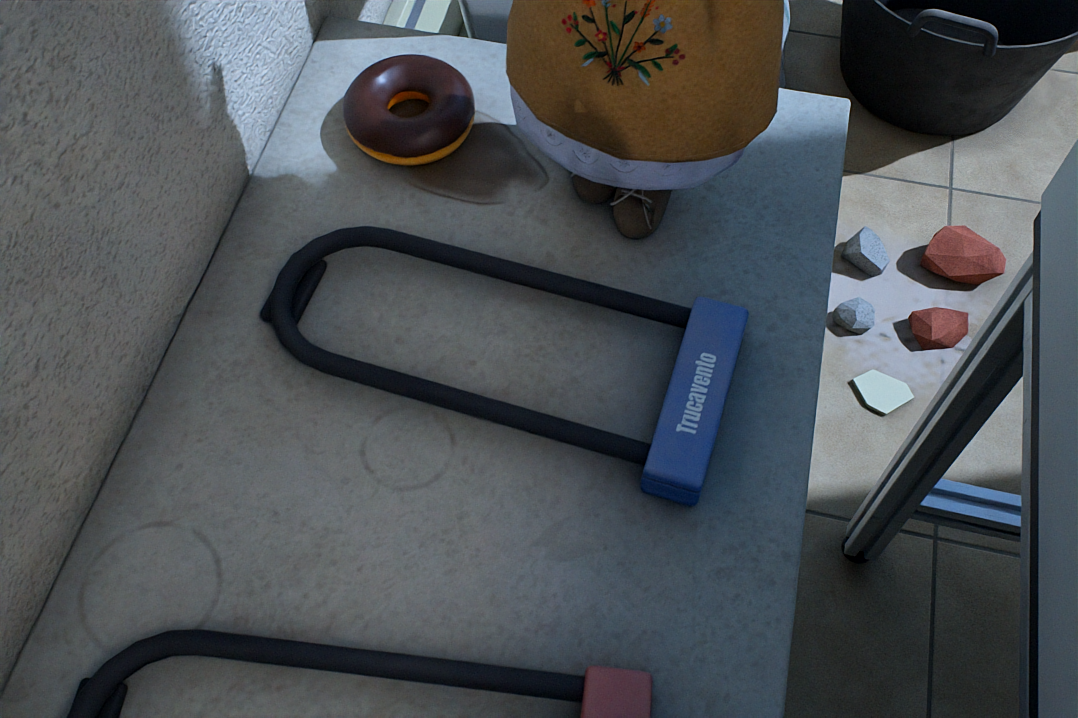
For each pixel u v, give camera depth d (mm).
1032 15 1925
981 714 1385
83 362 641
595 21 619
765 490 684
